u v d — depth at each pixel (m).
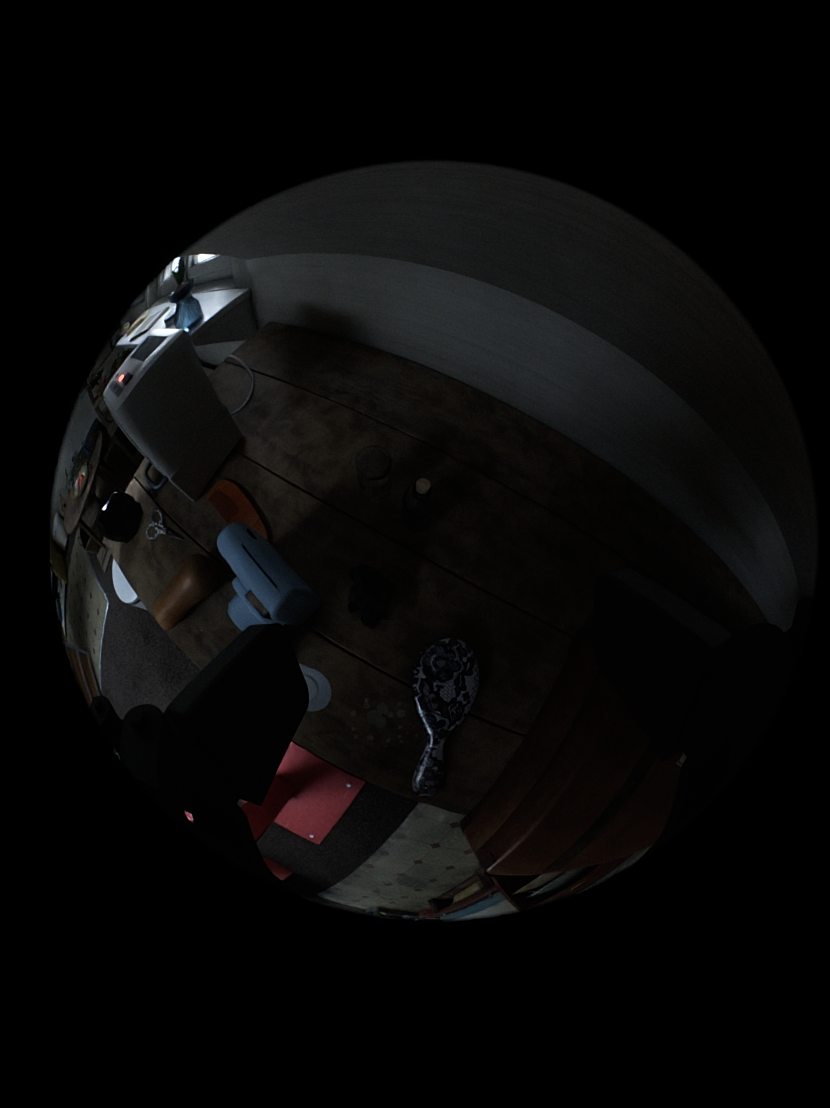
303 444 0.463
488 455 0.489
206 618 0.373
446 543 0.442
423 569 0.429
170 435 0.295
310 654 0.381
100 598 0.997
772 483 0.227
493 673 0.399
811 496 0.083
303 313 0.511
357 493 0.449
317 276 0.404
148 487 0.412
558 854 0.190
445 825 0.964
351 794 0.971
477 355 0.465
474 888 0.716
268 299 0.487
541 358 0.412
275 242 0.266
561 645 0.418
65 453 0.670
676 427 0.365
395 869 0.828
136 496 0.404
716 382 0.191
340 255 0.347
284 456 0.454
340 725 0.358
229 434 0.417
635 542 0.478
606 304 0.222
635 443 0.446
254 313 0.542
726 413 0.230
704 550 0.498
